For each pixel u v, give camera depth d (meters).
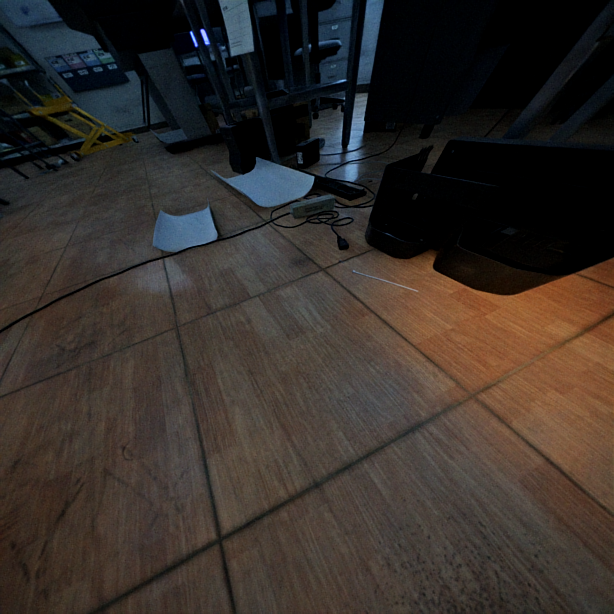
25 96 2.589
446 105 0.757
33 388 0.326
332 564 0.167
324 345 0.300
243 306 0.378
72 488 0.229
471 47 0.622
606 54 0.864
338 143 1.052
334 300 0.355
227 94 1.138
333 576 0.163
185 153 1.516
